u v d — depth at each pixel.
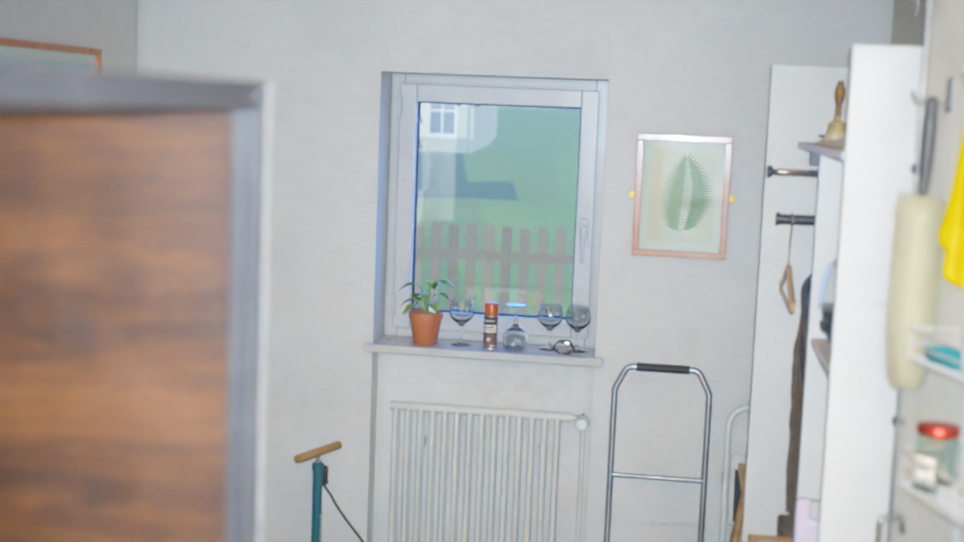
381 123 4.877
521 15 4.732
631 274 4.774
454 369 5.006
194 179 1.528
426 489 5.070
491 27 4.752
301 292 4.954
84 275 1.560
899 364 2.335
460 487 5.051
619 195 4.751
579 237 4.940
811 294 3.140
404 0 4.785
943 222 2.178
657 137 4.691
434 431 4.932
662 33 4.670
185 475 1.568
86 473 1.586
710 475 4.811
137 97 1.153
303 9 4.840
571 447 4.974
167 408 1.562
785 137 3.695
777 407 3.777
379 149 4.868
